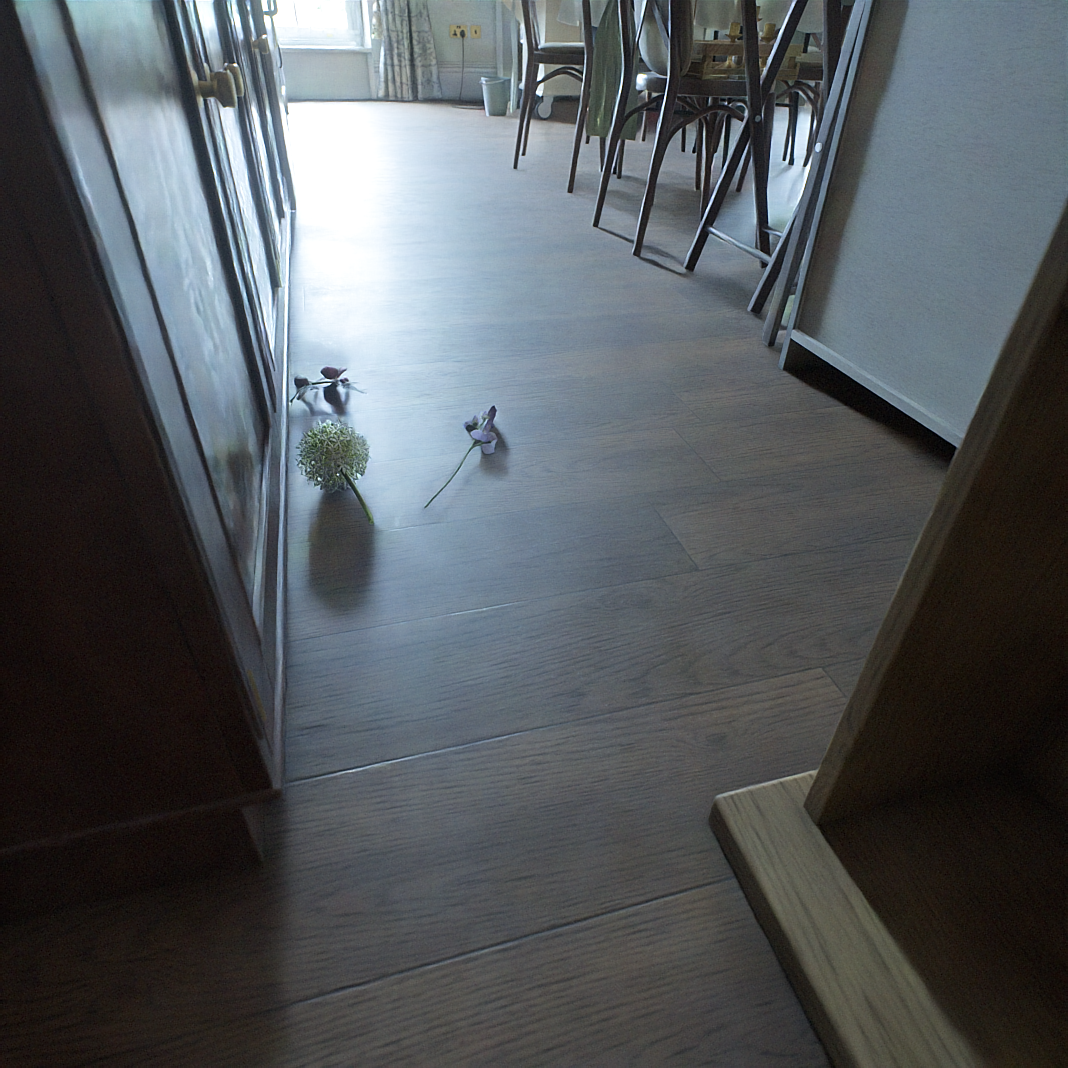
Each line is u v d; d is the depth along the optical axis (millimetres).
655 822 631
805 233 1399
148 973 525
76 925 551
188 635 423
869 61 1132
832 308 1301
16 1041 489
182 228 530
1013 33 898
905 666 478
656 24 1966
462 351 1506
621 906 571
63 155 278
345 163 3350
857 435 1233
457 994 517
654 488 1081
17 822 475
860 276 1220
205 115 693
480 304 1753
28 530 358
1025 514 414
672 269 2031
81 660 413
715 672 778
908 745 548
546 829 624
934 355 1091
